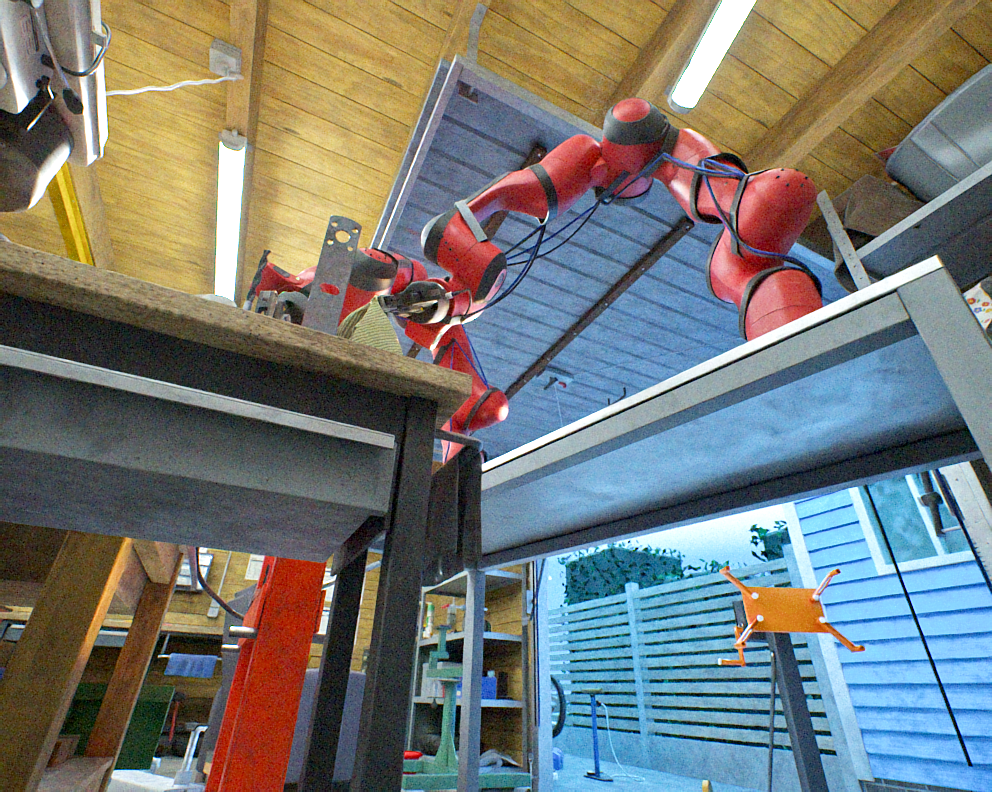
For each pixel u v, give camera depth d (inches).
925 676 109.06
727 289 34.14
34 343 17.84
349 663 26.11
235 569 196.69
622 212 71.59
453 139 63.24
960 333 16.88
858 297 19.86
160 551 45.08
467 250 37.28
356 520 21.08
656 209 71.06
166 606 56.93
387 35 65.24
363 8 62.77
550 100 71.55
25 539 41.03
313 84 70.86
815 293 29.63
